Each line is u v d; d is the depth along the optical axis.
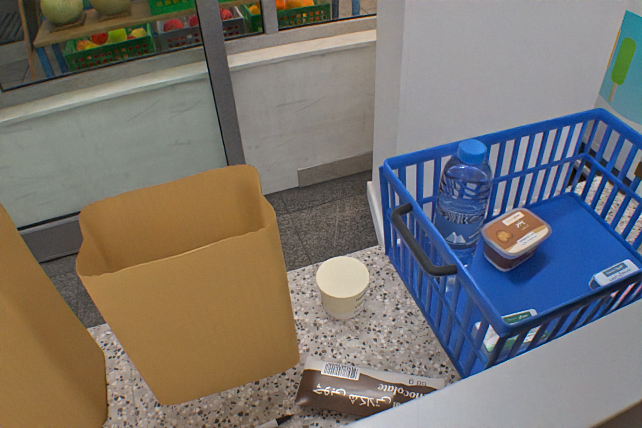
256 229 0.536
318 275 0.598
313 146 1.819
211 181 0.474
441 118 1.236
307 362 0.553
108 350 0.589
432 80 1.157
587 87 1.202
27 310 0.389
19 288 0.391
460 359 0.559
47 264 1.649
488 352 0.535
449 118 1.238
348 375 0.528
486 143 0.629
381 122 1.477
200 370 0.498
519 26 1.072
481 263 0.670
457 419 0.186
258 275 0.432
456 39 1.085
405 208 0.524
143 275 0.383
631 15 1.378
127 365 0.573
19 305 0.376
